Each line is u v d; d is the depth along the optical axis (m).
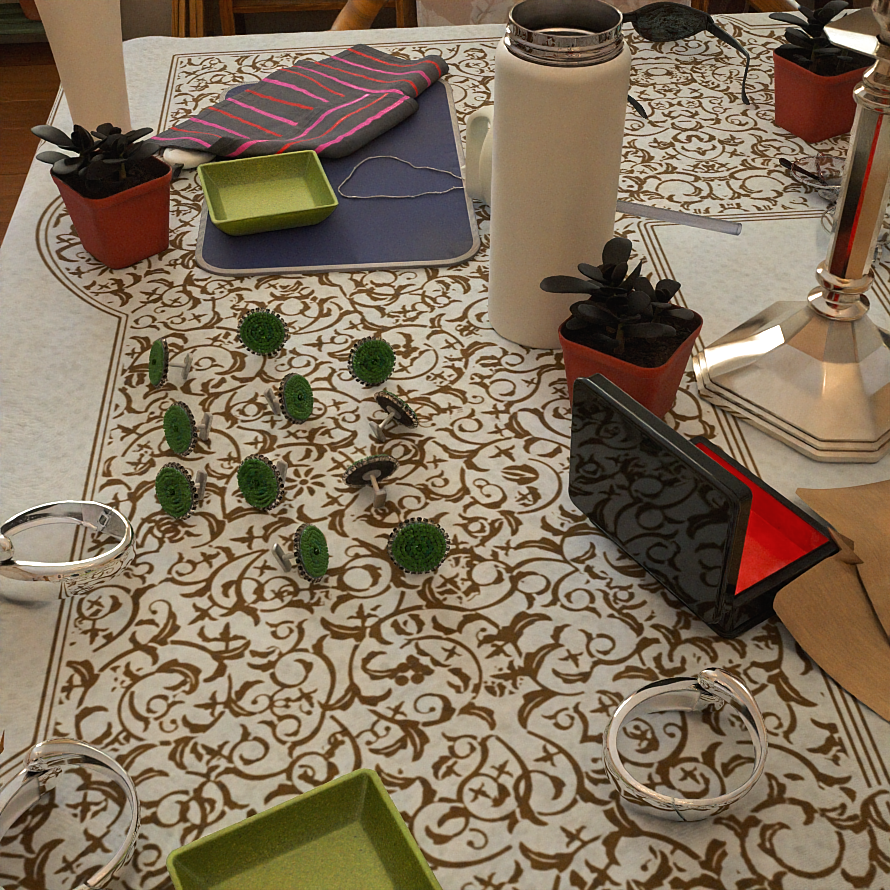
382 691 0.541
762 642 0.561
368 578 0.594
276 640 0.564
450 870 0.474
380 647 0.560
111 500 0.638
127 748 0.519
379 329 0.756
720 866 0.475
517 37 0.635
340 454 0.665
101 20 0.840
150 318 0.767
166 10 3.046
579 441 0.576
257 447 0.670
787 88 0.938
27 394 0.704
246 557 0.605
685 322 0.670
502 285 0.725
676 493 0.525
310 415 0.691
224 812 0.495
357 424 0.685
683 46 1.092
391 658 0.555
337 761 0.513
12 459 0.660
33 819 0.493
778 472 0.651
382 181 0.897
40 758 0.478
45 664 0.555
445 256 0.816
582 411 0.563
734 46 1.044
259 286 0.795
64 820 0.492
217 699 0.538
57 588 0.571
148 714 0.532
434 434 0.678
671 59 1.071
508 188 0.682
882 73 0.584
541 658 0.555
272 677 0.548
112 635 0.567
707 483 0.503
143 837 0.486
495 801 0.498
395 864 0.465
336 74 1.038
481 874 0.473
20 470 0.655
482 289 0.790
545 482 0.646
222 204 0.860
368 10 1.447
